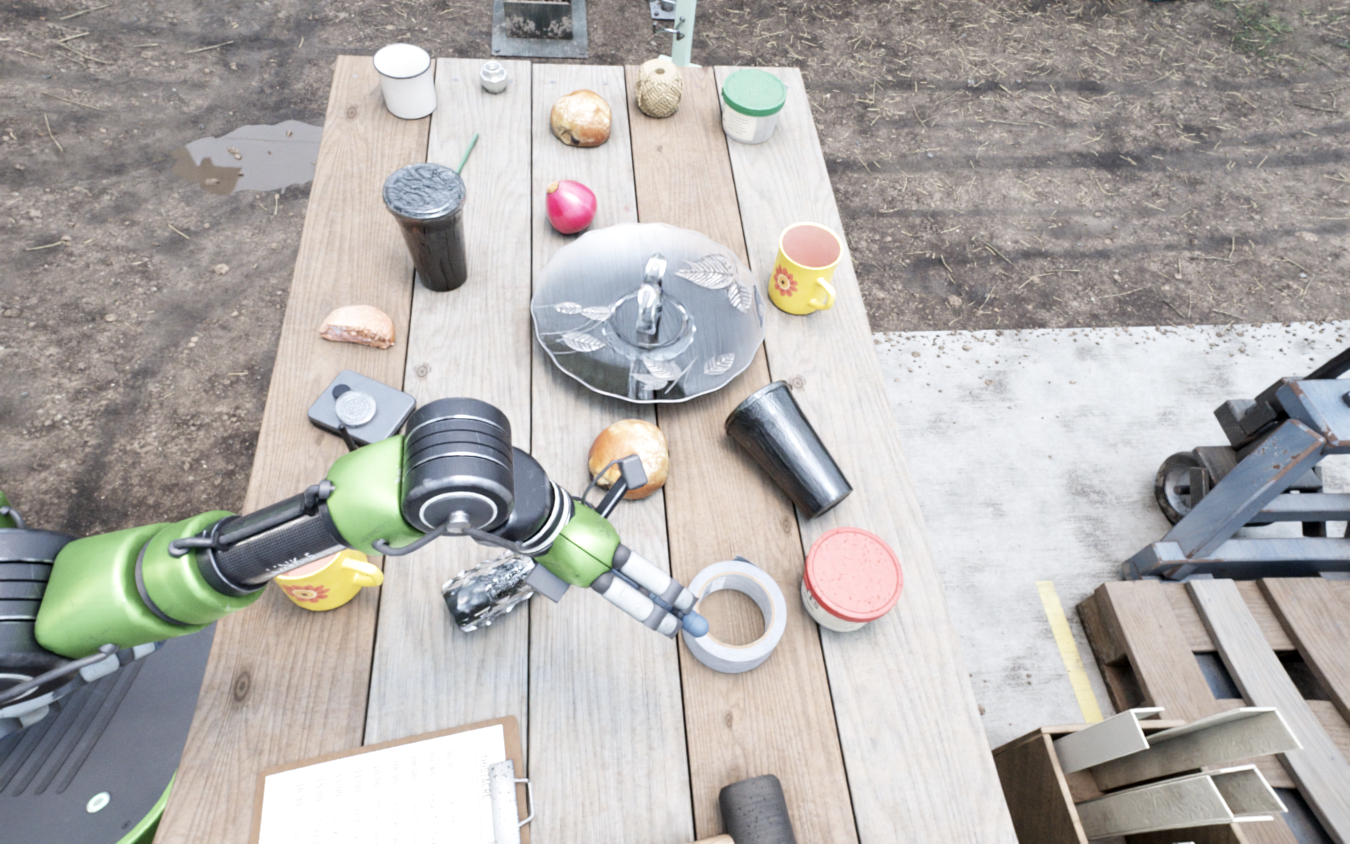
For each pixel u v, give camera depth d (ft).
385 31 8.943
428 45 8.893
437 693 2.764
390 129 4.255
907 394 6.917
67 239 6.960
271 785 2.566
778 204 4.231
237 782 2.577
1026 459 6.671
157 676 4.393
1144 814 4.208
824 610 2.884
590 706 2.787
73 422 6.076
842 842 2.638
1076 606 5.981
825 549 2.922
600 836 2.581
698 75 4.756
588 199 3.825
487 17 9.269
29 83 7.870
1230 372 7.387
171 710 4.311
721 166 4.349
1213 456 5.999
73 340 6.453
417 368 3.466
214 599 1.891
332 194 3.966
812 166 4.417
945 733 2.854
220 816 2.529
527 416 3.389
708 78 4.750
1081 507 6.473
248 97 8.155
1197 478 5.964
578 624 2.935
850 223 8.012
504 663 2.838
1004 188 8.510
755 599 3.031
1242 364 7.450
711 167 4.337
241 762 2.606
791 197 4.269
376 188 4.016
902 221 8.096
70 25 8.355
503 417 1.870
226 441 6.096
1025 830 4.743
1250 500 5.440
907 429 6.721
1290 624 5.591
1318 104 9.643
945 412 6.852
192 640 4.501
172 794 2.553
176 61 8.306
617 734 2.747
